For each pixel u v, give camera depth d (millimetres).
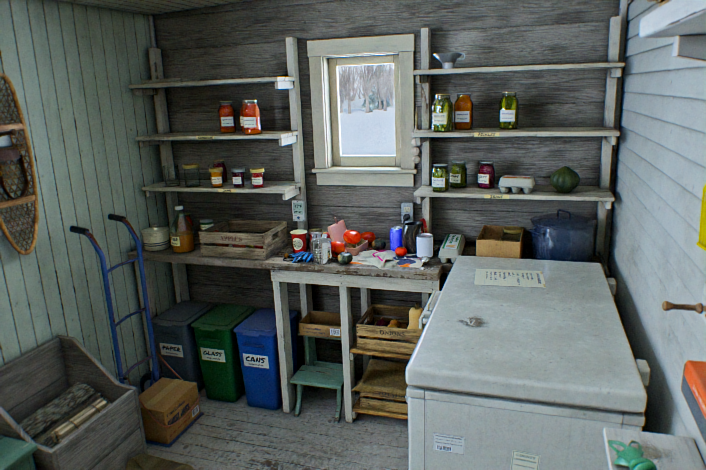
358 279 2660
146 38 3131
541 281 2171
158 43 3179
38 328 2513
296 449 2711
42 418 2317
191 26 3089
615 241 2512
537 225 2514
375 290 3160
